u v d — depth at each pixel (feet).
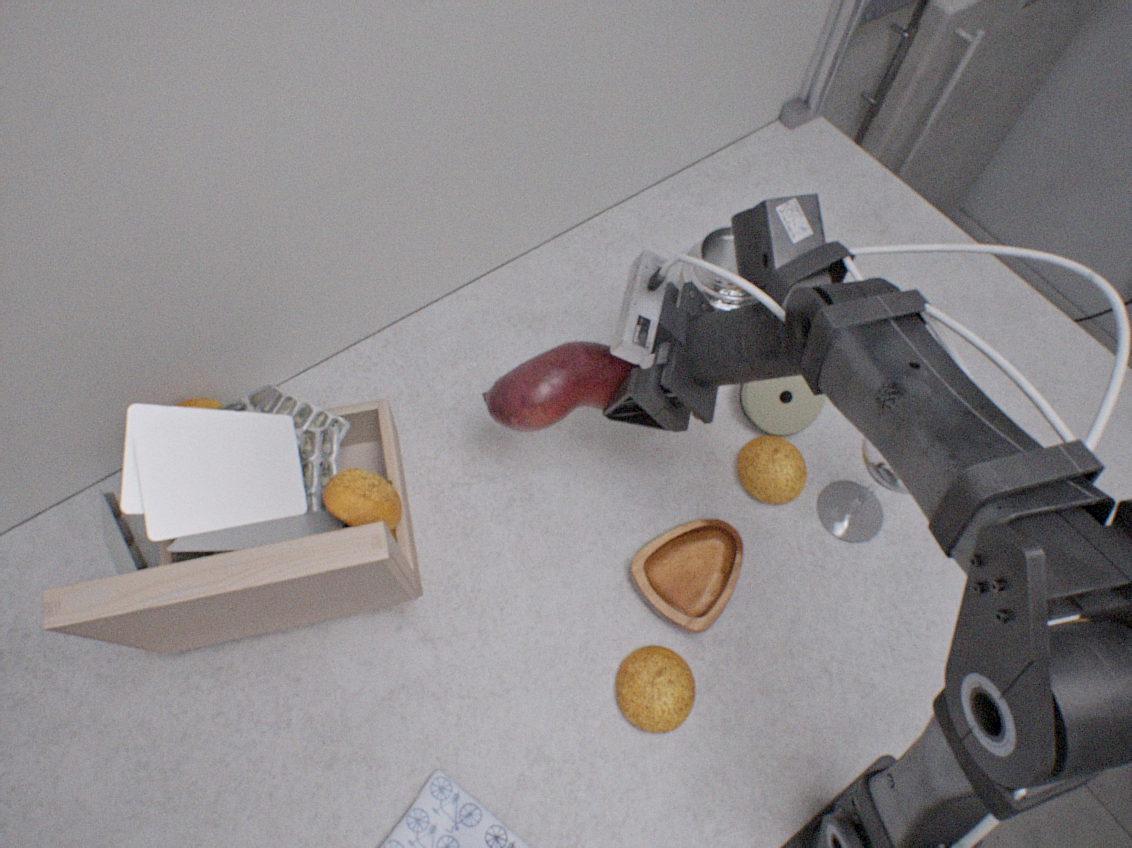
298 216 2.281
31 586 2.440
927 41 4.058
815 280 1.838
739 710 2.317
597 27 2.436
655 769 2.233
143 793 2.167
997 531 1.092
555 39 2.368
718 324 2.002
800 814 2.185
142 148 1.831
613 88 2.705
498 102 2.423
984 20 4.140
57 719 2.254
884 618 2.461
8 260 1.836
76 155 1.748
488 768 2.223
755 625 2.441
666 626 2.433
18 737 2.227
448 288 3.007
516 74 2.380
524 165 2.728
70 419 2.333
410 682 2.332
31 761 2.197
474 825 2.103
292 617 2.071
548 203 2.985
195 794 2.170
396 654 2.371
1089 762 1.086
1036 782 1.099
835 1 3.098
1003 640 1.105
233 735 2.247
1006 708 1.120
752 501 2.645
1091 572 1.090
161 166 1.896
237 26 1.750
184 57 1.730
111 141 1.773
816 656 2.399
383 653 2.371
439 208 2.629
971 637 1.180
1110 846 4.527
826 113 4.275
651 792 2.204
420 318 2.976
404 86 2.159
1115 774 4.719
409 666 2.354
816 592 2.497
